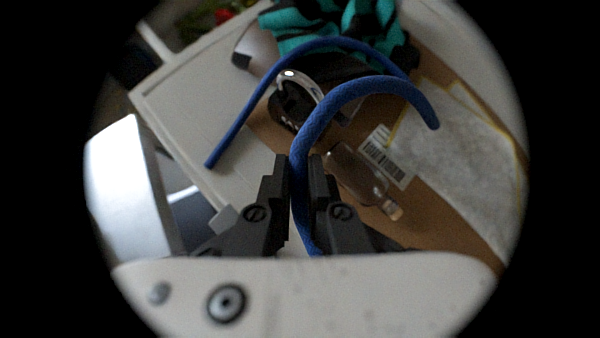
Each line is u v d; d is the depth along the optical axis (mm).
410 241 220
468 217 221
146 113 244
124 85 983
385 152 241
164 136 240
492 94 287
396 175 235
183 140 229
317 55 209
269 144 230
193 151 227
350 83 104
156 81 255
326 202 79
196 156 226
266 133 233
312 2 223
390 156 240
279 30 213
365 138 242
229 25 285
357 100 227
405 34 282
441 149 243
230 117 238
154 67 1039
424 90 263
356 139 241
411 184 235
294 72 148
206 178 223
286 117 200
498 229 223
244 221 69
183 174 1116
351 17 219
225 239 69
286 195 84
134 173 346
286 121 213
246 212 75
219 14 640
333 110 102
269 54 220
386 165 237
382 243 68
